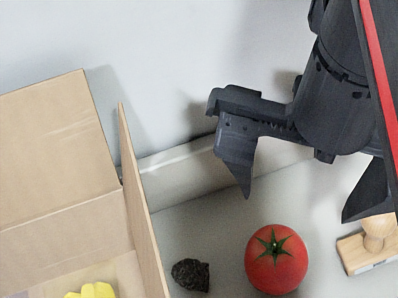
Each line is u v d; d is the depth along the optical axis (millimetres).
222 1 488
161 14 480
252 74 559
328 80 373
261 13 509
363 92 366
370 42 242
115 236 586
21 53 467
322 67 373
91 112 485
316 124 398
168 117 568
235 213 626
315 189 629
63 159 503
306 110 401
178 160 585
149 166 583
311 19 470
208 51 523
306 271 554
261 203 628
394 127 206
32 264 579
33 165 499
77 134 493
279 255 546
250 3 498
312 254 592
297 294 573
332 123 390
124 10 467
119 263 608
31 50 468
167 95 546
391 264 576
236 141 423
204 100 565
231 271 593
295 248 549
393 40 202
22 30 453
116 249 603
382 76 222
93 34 474
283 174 643
